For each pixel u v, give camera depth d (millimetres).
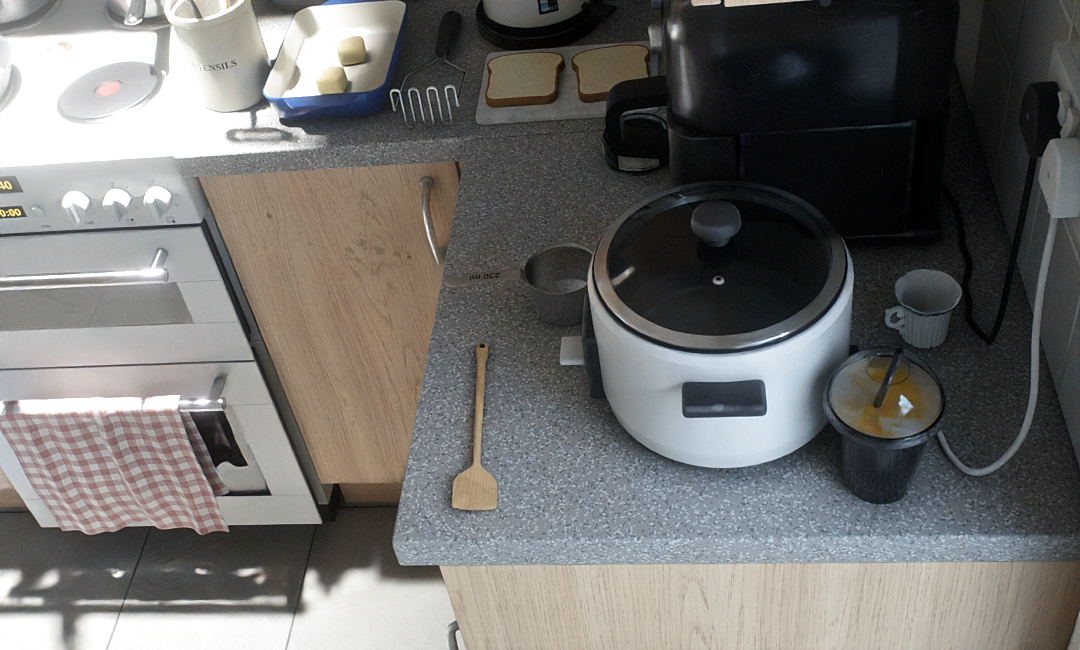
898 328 1212
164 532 2350
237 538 2315
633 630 1207
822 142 1232
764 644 1204
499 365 1281
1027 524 1057
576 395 1236
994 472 1100
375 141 1606
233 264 1829
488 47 1733
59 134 1733
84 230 1786
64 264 1814
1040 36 1153
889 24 1140
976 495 1085
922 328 1197
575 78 1635
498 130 1585
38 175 1706
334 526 2303
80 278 1748
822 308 1037
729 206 1068
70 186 1715
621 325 1067
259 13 1897
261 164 1642
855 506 1095
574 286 1350
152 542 2336
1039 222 1185
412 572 2204
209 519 2117
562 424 1211
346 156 1620
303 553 2268
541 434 1206
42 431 1999
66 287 1763
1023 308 1237
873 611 1148
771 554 1097
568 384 1249
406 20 1749
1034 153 961
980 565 1085
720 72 1186
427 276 1811
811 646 1199
